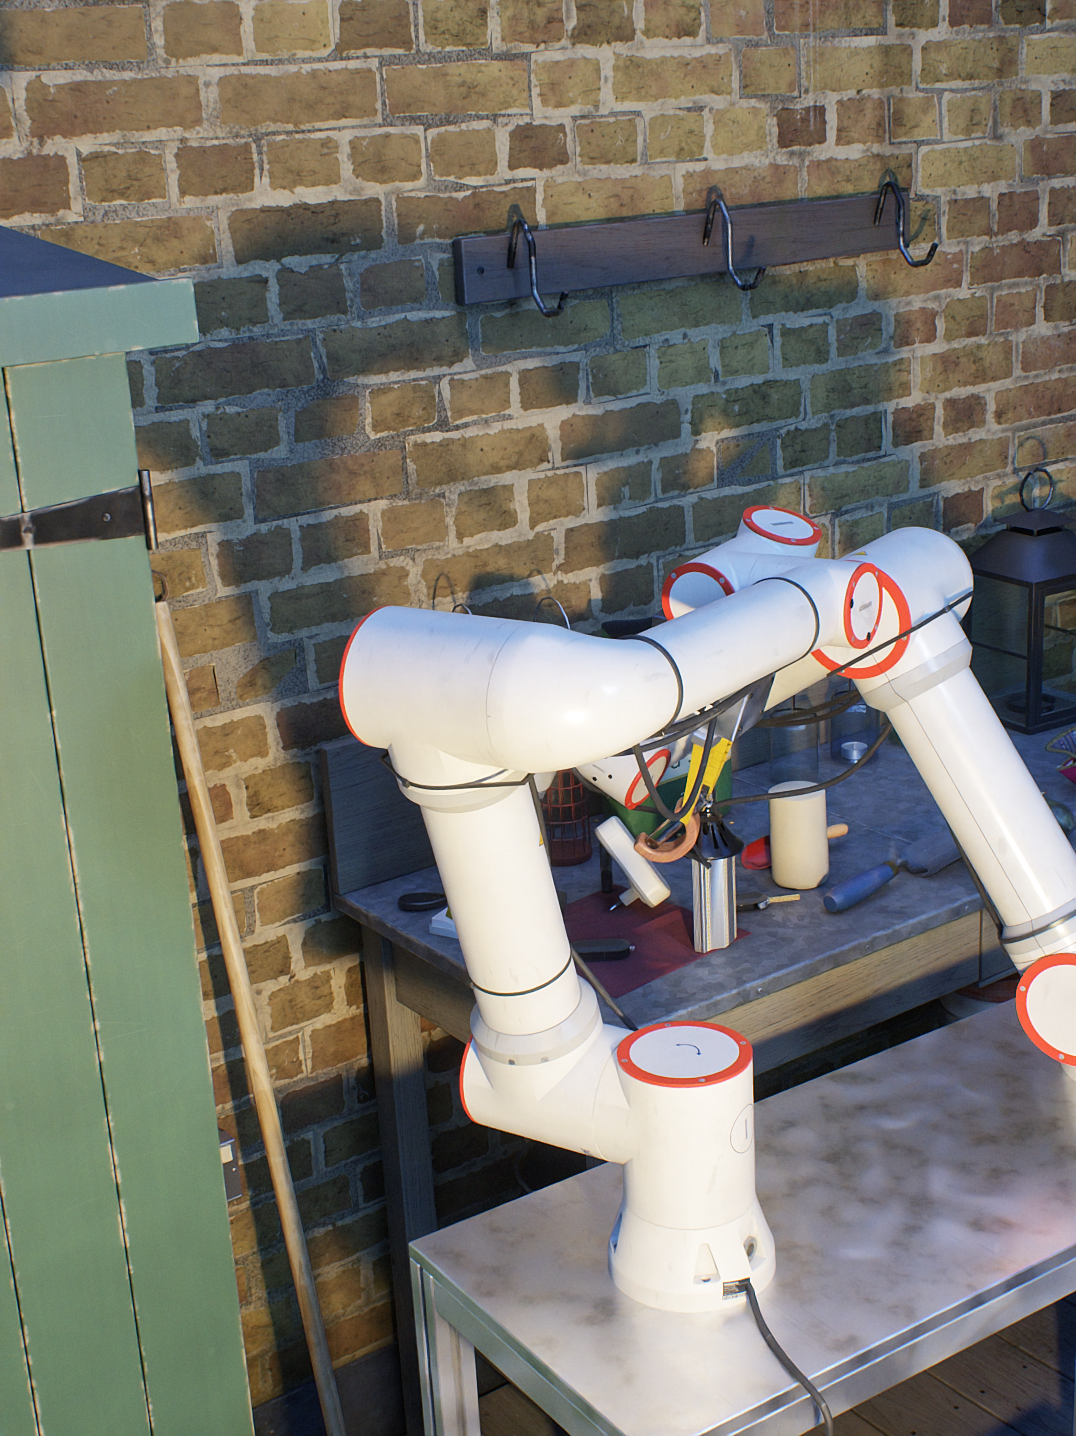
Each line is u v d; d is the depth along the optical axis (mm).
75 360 1614
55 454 1622
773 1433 1568
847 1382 1605
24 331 1510
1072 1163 1858
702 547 2759
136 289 1556
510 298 2444
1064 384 3128
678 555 2735
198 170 2187
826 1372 1584
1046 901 1834
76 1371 1839
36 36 2050
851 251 2764
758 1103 1998
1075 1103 1964
